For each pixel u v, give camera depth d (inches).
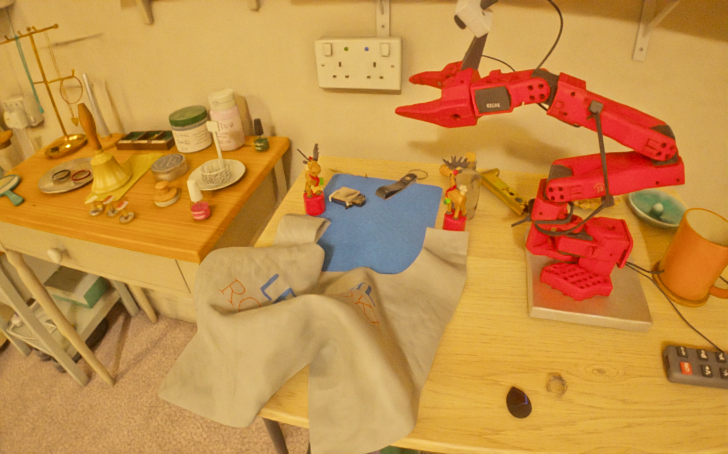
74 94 33.19
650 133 11.31
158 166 25.14
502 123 25.94
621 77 21.71
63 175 27.27
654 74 20.86
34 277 31.30
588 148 25.22
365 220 22.30
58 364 42.38
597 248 15.27
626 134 11.80
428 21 23.12
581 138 24.95
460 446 11.78
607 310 14.99
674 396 11.75
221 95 26.00
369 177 26.14
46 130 37.23
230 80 28.84
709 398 11.23
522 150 26.71
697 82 20.08
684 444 10.09
